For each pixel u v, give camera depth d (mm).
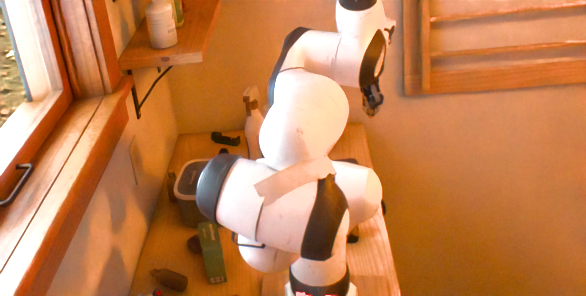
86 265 1291
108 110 1408
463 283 2304
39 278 1039
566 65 1890
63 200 1101
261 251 941
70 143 1293
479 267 2263
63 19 1421
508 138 2038
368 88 1324
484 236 2206
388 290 1402
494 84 1952
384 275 1446
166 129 2074
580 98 1943
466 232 2211
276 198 856
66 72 1463
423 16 1874
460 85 1971
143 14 1904
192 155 2080
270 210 854
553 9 1846
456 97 2009
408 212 2217
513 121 2011
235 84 2122
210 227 1520
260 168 893
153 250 1667
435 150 2099
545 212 2127
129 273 1565
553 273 2222
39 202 1108
